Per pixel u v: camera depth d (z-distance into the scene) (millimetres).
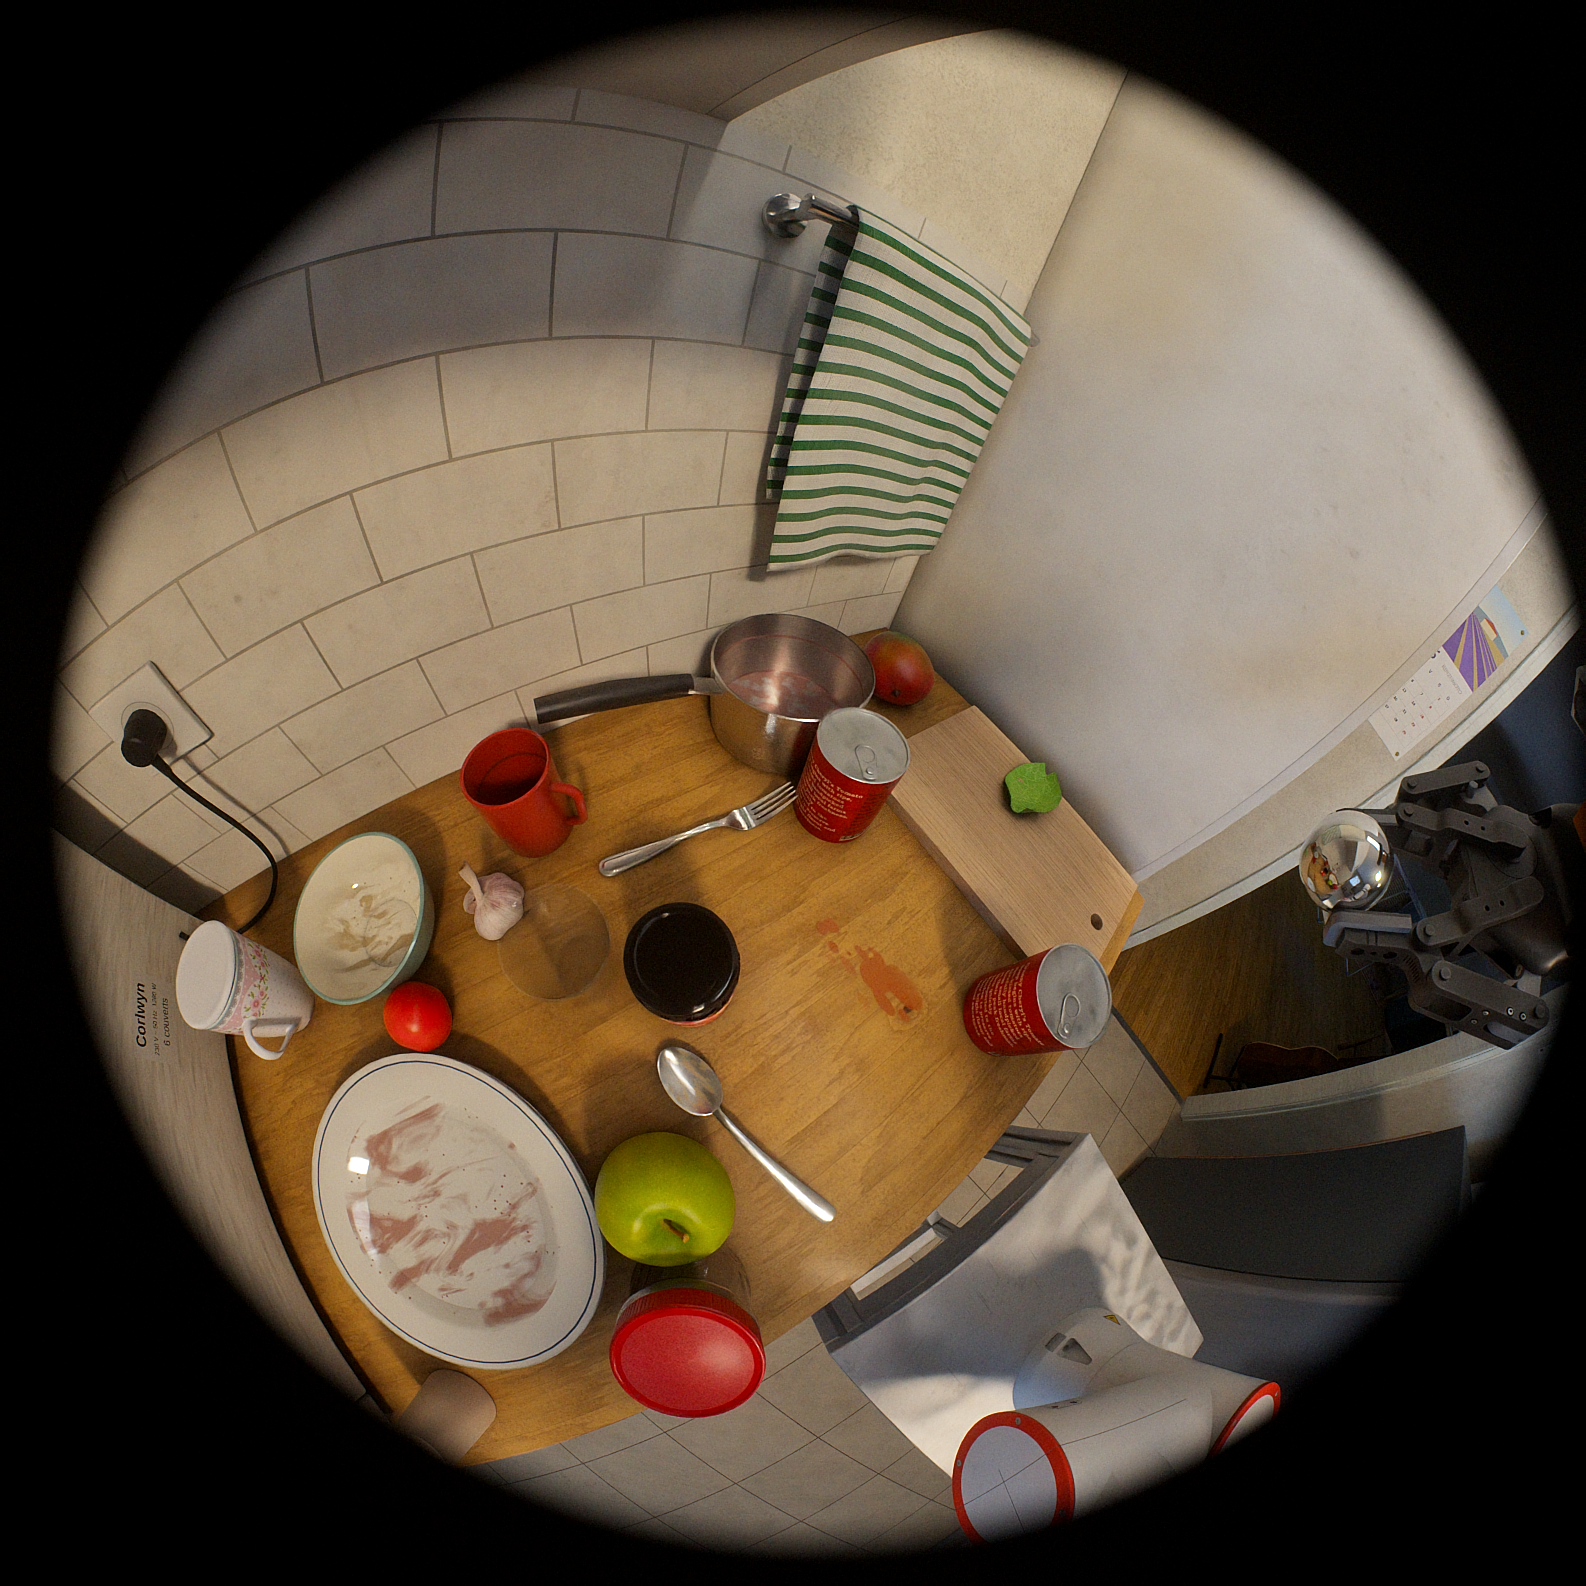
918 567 617
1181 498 294
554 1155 190
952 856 434
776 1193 232
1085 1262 216
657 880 359
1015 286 256
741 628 463
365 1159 129
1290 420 162
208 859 144
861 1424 340
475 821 334
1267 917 1908
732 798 429
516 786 345
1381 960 71
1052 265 228
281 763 189
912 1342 165
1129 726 458
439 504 185
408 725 280
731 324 204
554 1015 268
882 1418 357
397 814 307
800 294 203
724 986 207
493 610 276
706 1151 206
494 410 164
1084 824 519
